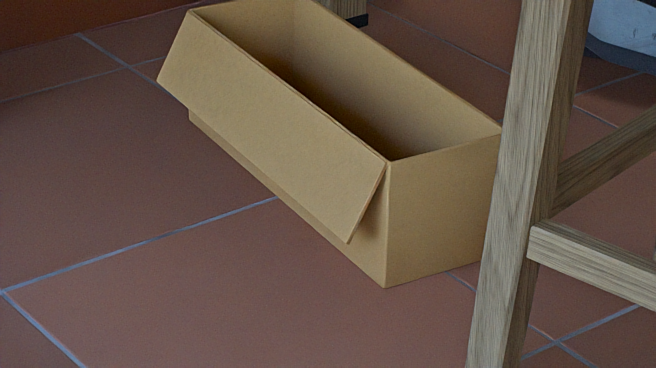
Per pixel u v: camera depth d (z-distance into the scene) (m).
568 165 1.155
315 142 1.340
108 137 1.540
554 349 1.253
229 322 1.275
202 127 1.552
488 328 1.147
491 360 1.154
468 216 1.334
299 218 1.416
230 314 1.284
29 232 1.386
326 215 1.309
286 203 1.435
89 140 1.533
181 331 1.262
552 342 1.262
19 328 1.261
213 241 1.380
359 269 1.346
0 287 1.311
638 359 1.244
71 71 1.665
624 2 1.576
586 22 1.053
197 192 1.452
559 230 1.100
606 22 1.597
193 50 1.499
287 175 1.357
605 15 1.595
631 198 1.461
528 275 1.130
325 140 1.331
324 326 1.273
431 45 1.740
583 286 1.332
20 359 1.226
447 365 1.231
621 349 1.255
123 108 1.593
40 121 1.565
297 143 1.357
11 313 1.279
